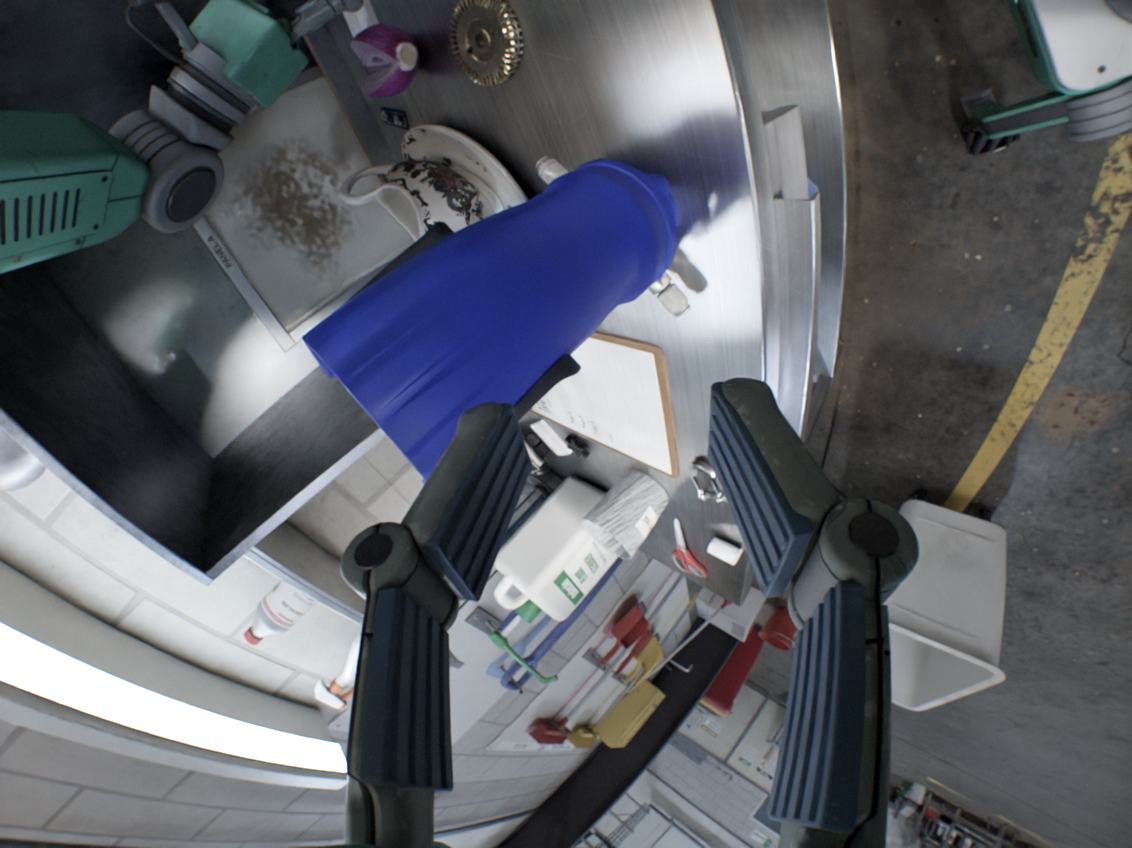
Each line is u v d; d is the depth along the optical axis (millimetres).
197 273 396
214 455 469
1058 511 617
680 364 353
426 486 74
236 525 303
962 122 423
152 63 201
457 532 66
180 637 494
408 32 259
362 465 699
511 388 160
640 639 1951
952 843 2646
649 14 152
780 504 51
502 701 1292
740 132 175
